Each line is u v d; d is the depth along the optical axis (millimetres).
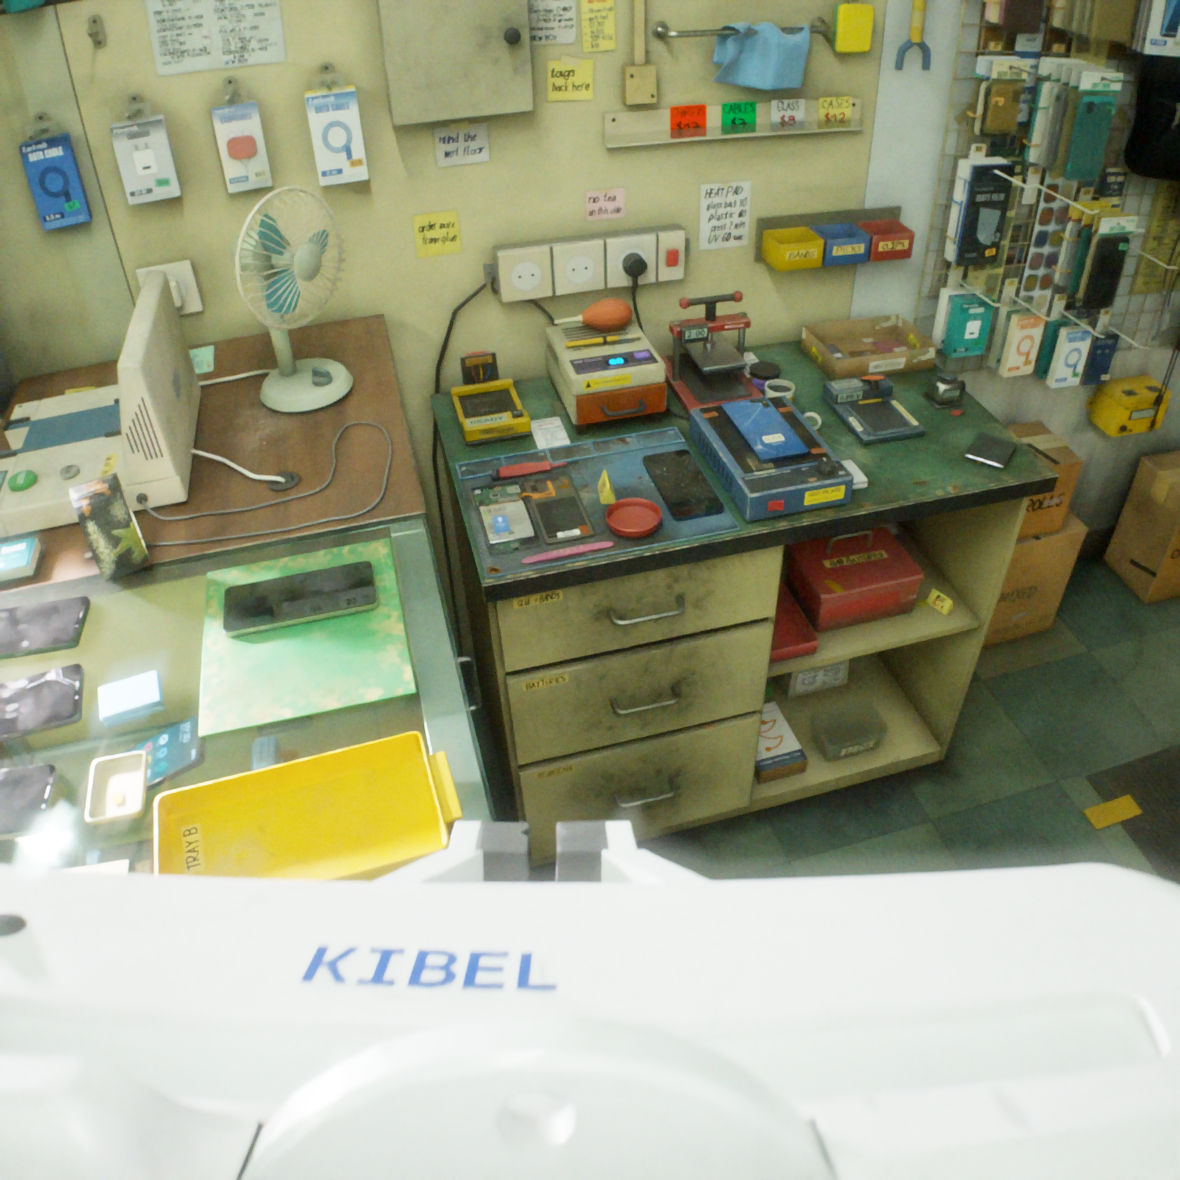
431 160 1374
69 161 1194
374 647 910
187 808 760
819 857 1776
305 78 1248
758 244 1608
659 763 1611
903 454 1444
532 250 1474
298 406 1244
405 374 1588
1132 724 1998
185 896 127
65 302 1341
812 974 113
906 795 1879
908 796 1877
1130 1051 98
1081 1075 91
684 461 1412
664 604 1371
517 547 1268
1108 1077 90
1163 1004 103
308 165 1327
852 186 1586
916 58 1462
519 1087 75
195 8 1143
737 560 1356
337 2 1194
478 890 135
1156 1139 79
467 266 1498
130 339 1016
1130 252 1834
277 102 1257
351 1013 103
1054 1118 84
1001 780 1899
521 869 172
